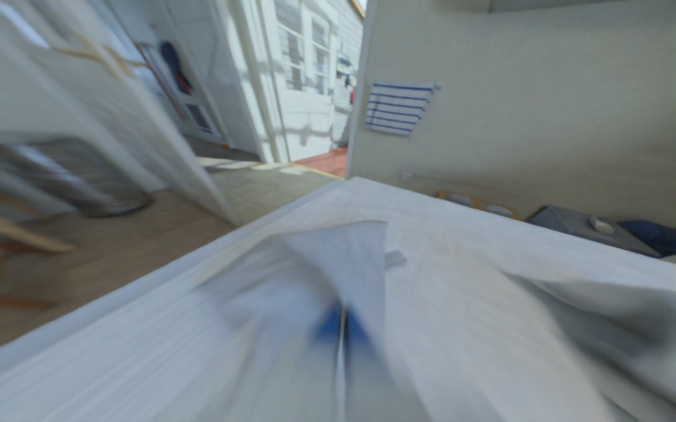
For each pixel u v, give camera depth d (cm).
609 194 90.5
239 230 24.0
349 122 324.3
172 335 13.0
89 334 12.6
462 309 16.9
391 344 13.8
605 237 76.4
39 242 72.1
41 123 84.8
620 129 75.0
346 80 252.1
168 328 13.3
